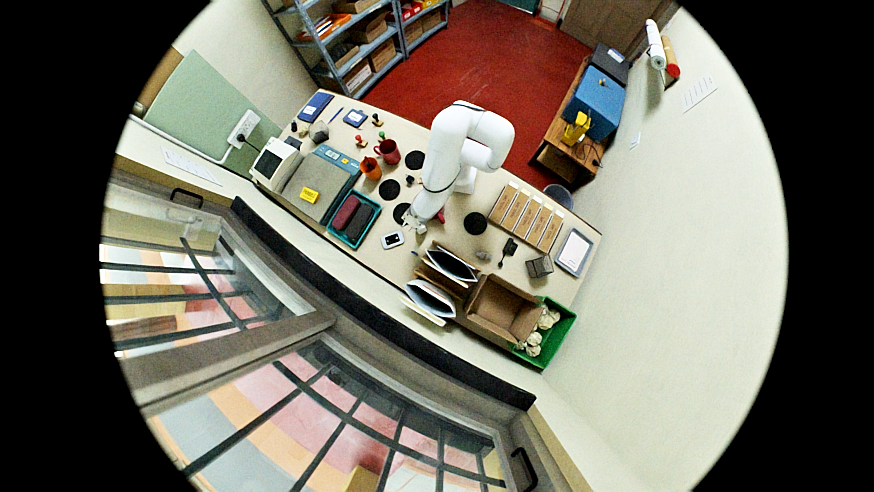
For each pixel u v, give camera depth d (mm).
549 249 867
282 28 833
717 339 212
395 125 947
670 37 530
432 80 1864
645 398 326
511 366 720
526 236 868
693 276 357
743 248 201
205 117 491
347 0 993
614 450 297
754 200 169
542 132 1804
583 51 1938
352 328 450
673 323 367
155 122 250
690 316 321
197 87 358
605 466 228
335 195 848
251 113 698
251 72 922
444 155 448
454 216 907
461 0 1973
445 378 444
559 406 510
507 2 1994
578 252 881
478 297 874
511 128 444
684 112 496
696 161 426
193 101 382
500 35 1942
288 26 866
